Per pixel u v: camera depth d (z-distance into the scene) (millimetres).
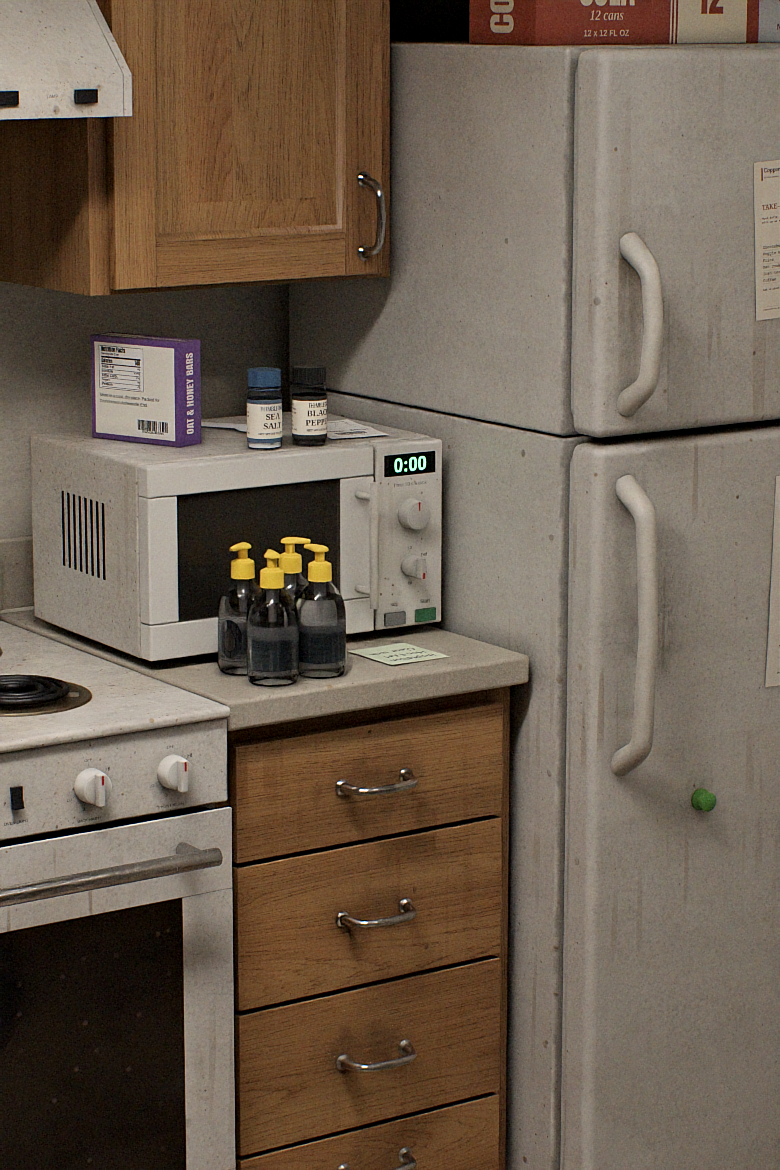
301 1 3735
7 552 3982
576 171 3589
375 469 3774
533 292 3669
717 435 3716
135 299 4053
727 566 3752
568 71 3567
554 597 3705
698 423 3686
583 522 3638
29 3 3492
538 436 3696
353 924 3646
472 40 3788
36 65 3432
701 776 3787
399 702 3635
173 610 3640
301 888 3624
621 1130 3811
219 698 3511
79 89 3449
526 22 3700
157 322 4079
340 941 3672
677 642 3725
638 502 3599
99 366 3793
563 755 3743
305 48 3750
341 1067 3706
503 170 3692
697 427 3701
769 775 3855
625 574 3657
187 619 3663
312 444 3766
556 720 3732
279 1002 3653
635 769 3720
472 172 3747
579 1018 3762
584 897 3725
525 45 3714
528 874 3820
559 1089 3834
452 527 3874
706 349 3671
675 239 3613
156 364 3736
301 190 3782
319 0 3752
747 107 3643
